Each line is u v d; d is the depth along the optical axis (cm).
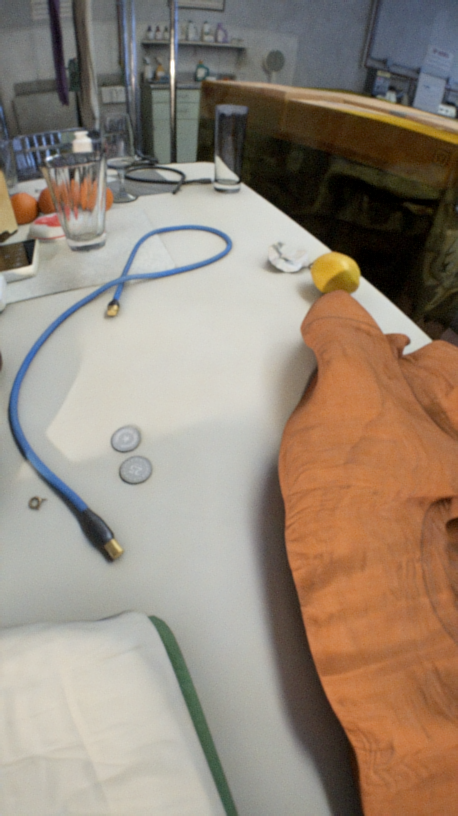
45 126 278.0
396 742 13.0
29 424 28.4
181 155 350.7
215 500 25.4
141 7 264.0
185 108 314.6
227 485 26.2
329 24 325.4
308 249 53.0
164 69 319.3
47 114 270.5
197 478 26.4
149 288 42.6
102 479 25.7
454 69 403.4
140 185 69.6
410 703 13.6
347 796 13.9
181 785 11.1
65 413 29.4
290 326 39.4
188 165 82.6
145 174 75.5
